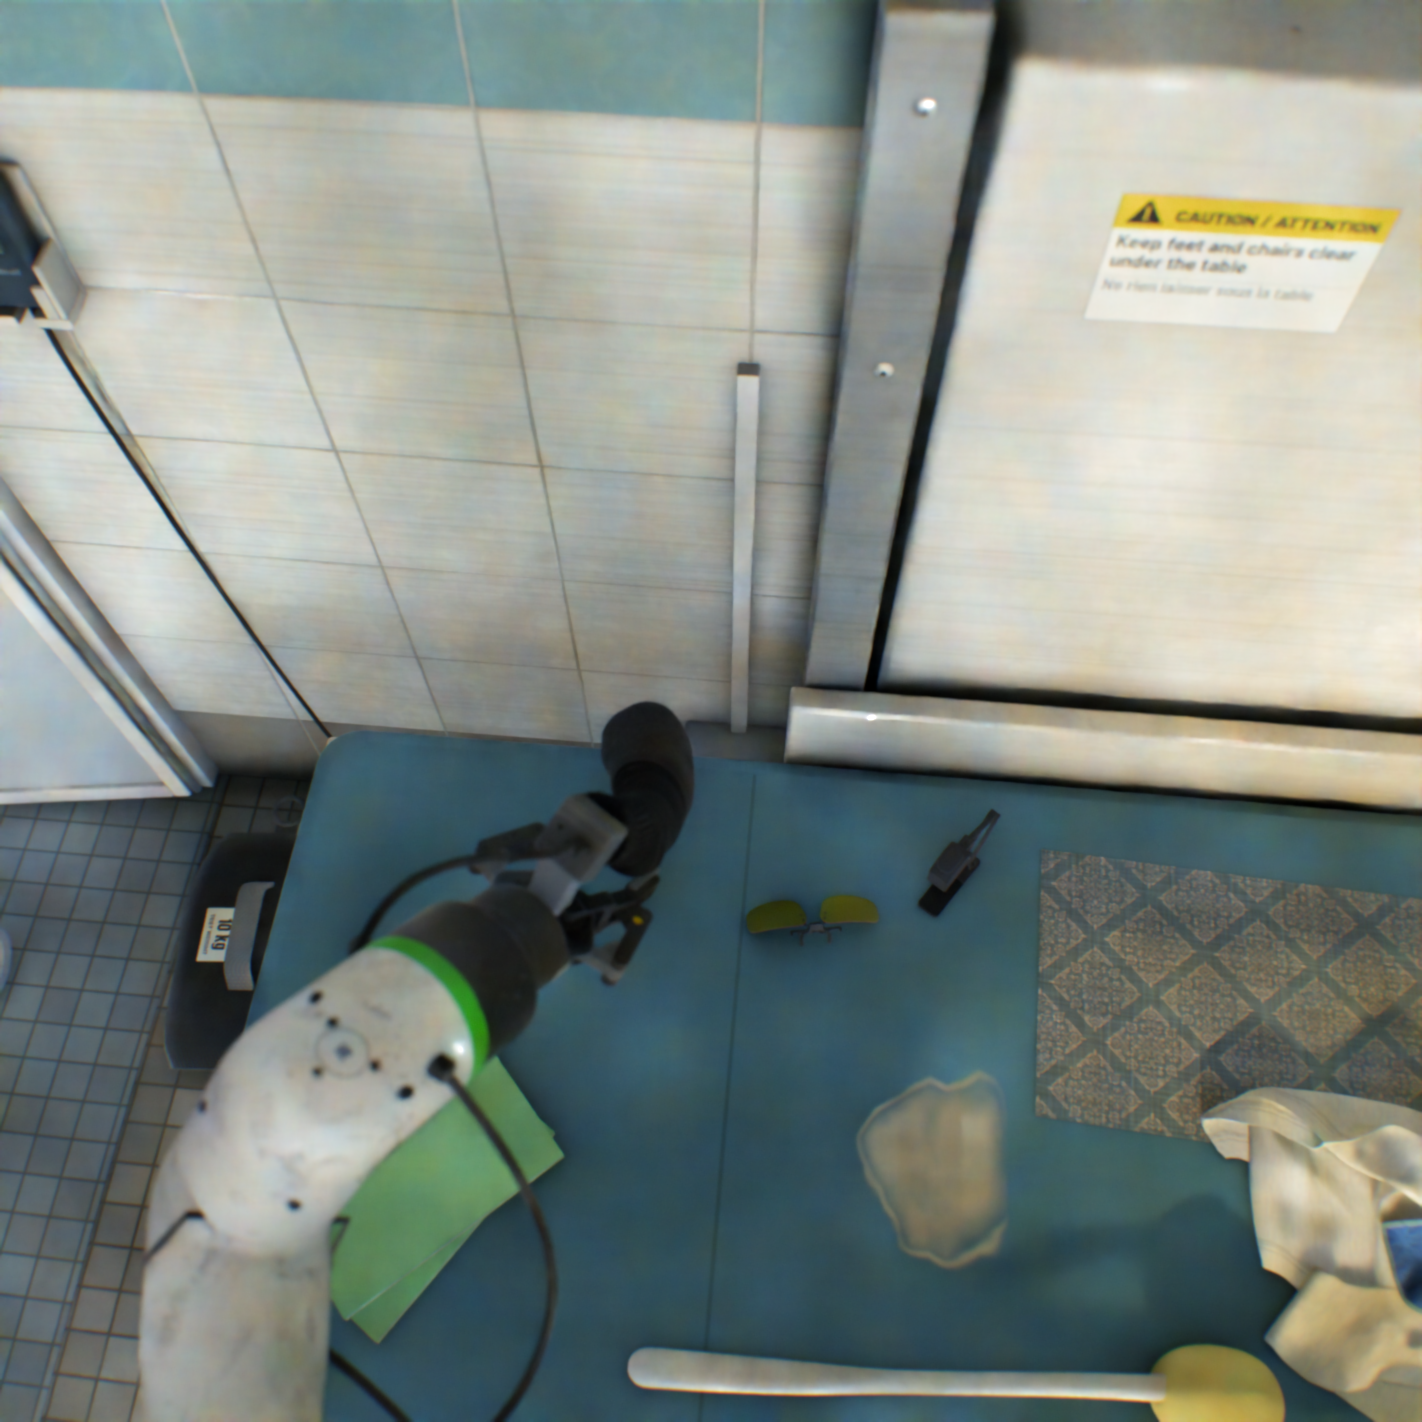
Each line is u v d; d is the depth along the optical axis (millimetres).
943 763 1473
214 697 1871
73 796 2039
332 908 1406
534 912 884
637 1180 1274
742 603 1503
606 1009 1351
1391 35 808
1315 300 929
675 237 1081
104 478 1444
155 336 1242
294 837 1960
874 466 1099
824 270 1096
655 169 1026
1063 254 915
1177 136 828
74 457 1416
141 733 1882
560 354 1209
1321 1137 1261
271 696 1852
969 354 1002
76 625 1667
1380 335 951
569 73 962
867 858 1426
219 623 1690
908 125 822
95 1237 1773
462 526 1455
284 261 1146
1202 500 1124
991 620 1308
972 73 788
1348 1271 1227
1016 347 992
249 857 1919
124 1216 1785
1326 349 967
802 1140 1289
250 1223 755
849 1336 1209
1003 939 1382
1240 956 1370
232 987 1825
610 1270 1237
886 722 1403
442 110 1000
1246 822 1442
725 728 1784
